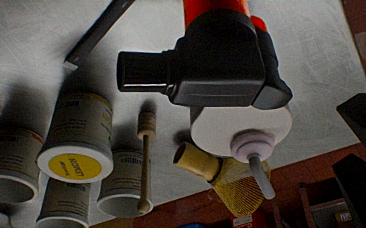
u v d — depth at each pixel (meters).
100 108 0.363
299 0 0.293
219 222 2.938
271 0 0.292
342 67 0.355
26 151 0.398
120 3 0.282
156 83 0.163
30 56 0.329
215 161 0.439
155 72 0.160
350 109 0.117
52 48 0.323
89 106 0.356
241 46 0.178
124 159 0.442
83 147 0.322
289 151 0.474
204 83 0.163
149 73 0.160
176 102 0.172
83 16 0.298
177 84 0.163
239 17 0.181
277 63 0.190
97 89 0.367
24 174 0.381
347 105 0.120
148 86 0.163
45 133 0.423
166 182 0.529
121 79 0.173
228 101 0.177
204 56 0.166
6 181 0.427
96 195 0.554
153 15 0.299
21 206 0.575
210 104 0.176
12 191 0.423
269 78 0.174
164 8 0.294
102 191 0.430
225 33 0.181
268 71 0.177
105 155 0.335
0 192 0.417
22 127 0.413
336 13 0.304
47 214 0.457
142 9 0.294
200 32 0.176
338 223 2.299
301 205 2.733
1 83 0.355
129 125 0.417
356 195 0.135
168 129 0.426
